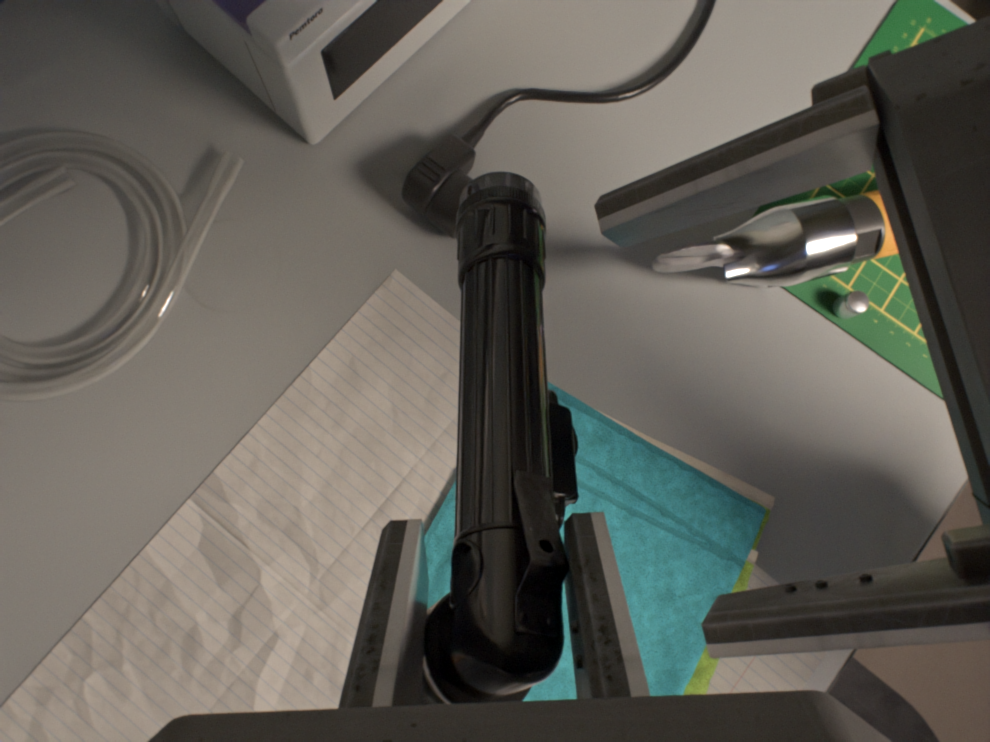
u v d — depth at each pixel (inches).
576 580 5.64
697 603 16.18
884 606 5.55
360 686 4.65
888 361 18.14
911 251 6.30
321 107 16.60
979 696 50.40
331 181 17.75
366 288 17.39
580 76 18.76
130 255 17.05
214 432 16.55
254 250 17.31
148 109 17.67
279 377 16.87
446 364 17.21
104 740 15.30
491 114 17.92
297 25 13.84
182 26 17.86
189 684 15.62
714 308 18.03
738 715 3.88
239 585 16.03
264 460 16.51
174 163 17.50
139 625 15.73
